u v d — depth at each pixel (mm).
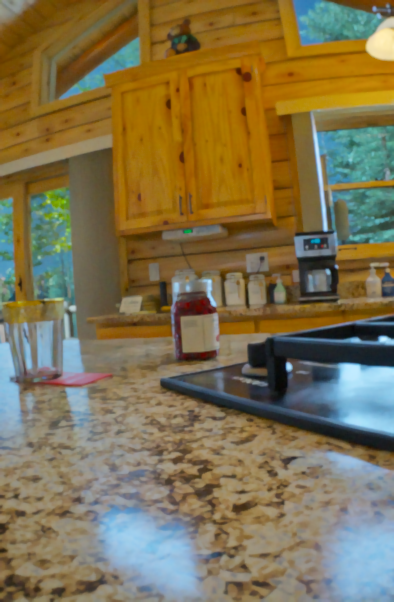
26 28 2896
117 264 2700
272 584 105
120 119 2393
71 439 251
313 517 142
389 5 1695
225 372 405
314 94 2369
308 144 2284
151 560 122
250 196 2202
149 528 144
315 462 193
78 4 2831
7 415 309
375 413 233
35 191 3071
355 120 2345
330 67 2329
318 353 263
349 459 191
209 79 2228
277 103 2301
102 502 166
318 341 264
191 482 183
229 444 230
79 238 2714
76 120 2853
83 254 2701
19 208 3059
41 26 2943
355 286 2337
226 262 2575
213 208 2269
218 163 2236
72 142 2865
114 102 2401
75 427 276
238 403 293
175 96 2288
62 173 2987
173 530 142
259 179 2175
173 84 2289
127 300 2446
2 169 2866
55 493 174
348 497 153
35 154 2772
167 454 221
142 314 2116
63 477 192
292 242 2471
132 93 2374
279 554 121
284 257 2473
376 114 2266
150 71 2336
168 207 2328
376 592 94
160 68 2316
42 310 431
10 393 391
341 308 1786
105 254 2665
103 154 2653
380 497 149
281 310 1862
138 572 115
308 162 2290
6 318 431
